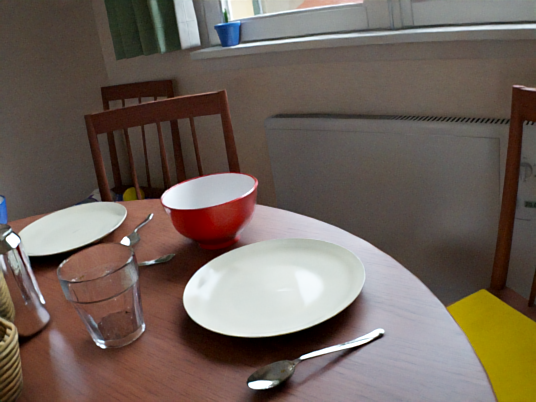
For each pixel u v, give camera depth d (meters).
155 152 1.991
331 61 1.363
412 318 0.476
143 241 0.753
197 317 0.509
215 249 0.690
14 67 1.670
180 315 0.550
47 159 1.821
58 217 0.877
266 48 1.360
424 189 1.245
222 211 0.637
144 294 0.605
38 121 1.774
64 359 0.500
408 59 1.227
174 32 1.512
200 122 1.772
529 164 1.050
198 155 1.329
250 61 1.531
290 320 0.496
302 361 0.447
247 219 0.672
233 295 0.561
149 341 0.512
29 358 0.508
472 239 1.212
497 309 0.853
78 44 1.867
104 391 0.445
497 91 1.123
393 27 1.186
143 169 2.084
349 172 1.365
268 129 1.478
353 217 1.414
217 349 0.484
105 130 1.327
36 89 1.751
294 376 0.430
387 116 1.280
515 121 0.847
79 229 0.826
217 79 1.646
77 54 1.870
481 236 1.193
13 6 1.631
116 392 0.442
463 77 1.162
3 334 0.455
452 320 0.460
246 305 0.538
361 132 1.294
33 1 1.689
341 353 0.448
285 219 0.744
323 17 1.315
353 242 0.643
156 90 1.769
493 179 1.121
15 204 1.733
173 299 0.585
